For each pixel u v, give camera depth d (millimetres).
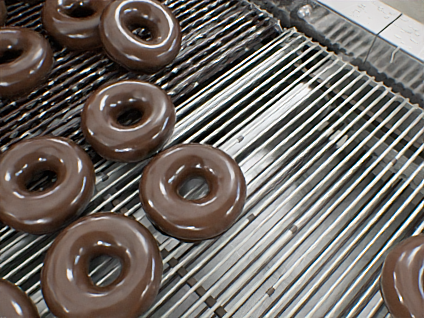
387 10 473
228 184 359
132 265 320
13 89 432
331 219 521
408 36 450
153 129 391
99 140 387
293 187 541
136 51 442
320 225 516
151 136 389
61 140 380
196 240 361
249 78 493
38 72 440
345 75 479
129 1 463
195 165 377
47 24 474
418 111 457
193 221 343
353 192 543
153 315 449
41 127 428
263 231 507
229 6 595
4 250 354
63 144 376
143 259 322
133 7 464
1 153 376
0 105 445
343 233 371
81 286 311
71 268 318
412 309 308
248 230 507
